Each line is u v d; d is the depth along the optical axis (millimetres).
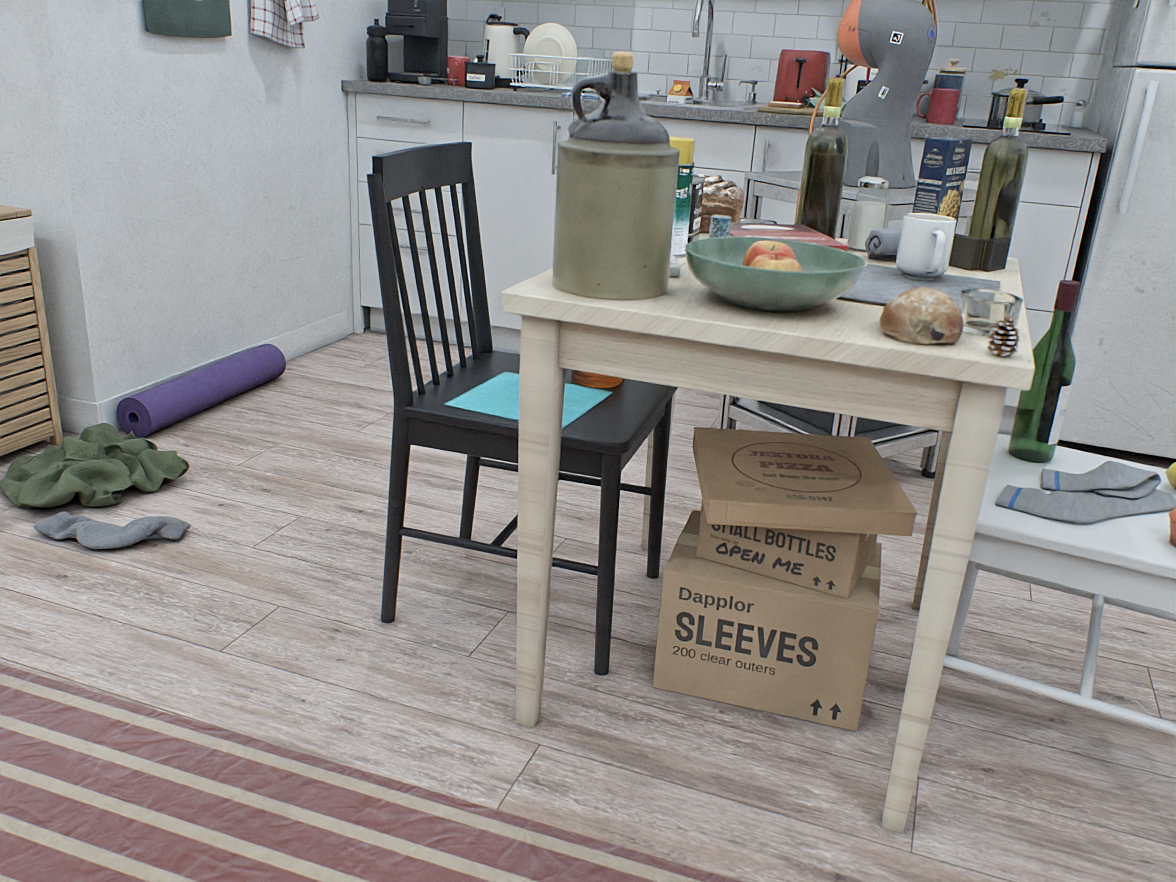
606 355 1436
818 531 1658
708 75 3677
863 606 1652
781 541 1695
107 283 2692
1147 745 1742
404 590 2088
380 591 2079
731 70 3643
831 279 1322
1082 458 1738
